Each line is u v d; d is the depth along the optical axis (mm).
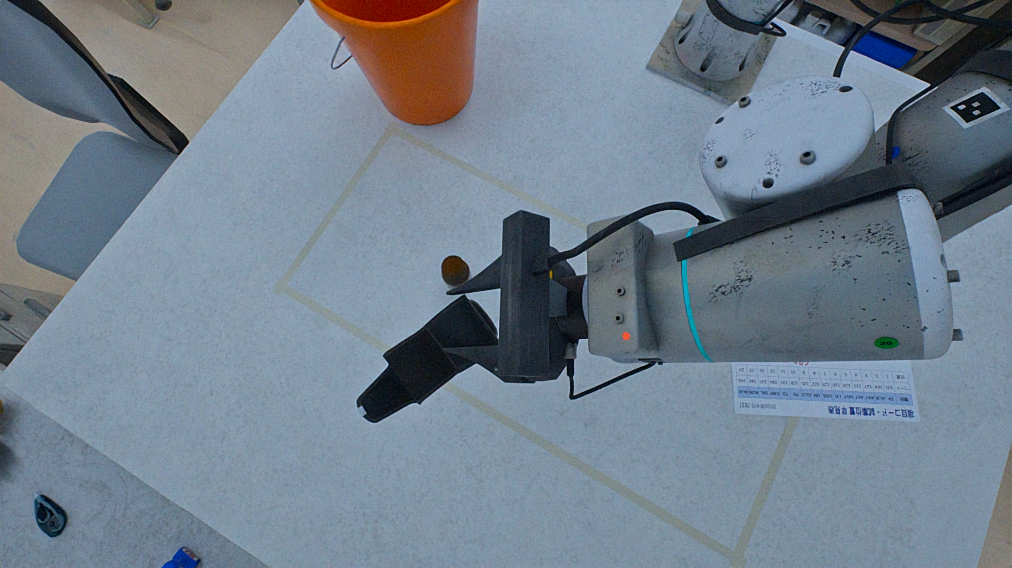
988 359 732
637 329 275
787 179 268
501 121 840
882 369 728
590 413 714
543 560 664
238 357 736
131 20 1936
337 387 724
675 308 280
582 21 893
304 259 776
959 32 1309
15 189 1747
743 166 289
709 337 275
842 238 229
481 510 680
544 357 317
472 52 726
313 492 687
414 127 837
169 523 805
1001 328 744
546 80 861
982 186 297
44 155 1782
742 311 257
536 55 875
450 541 670
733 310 259
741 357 279
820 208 243
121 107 976
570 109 846
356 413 715
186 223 793
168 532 802
